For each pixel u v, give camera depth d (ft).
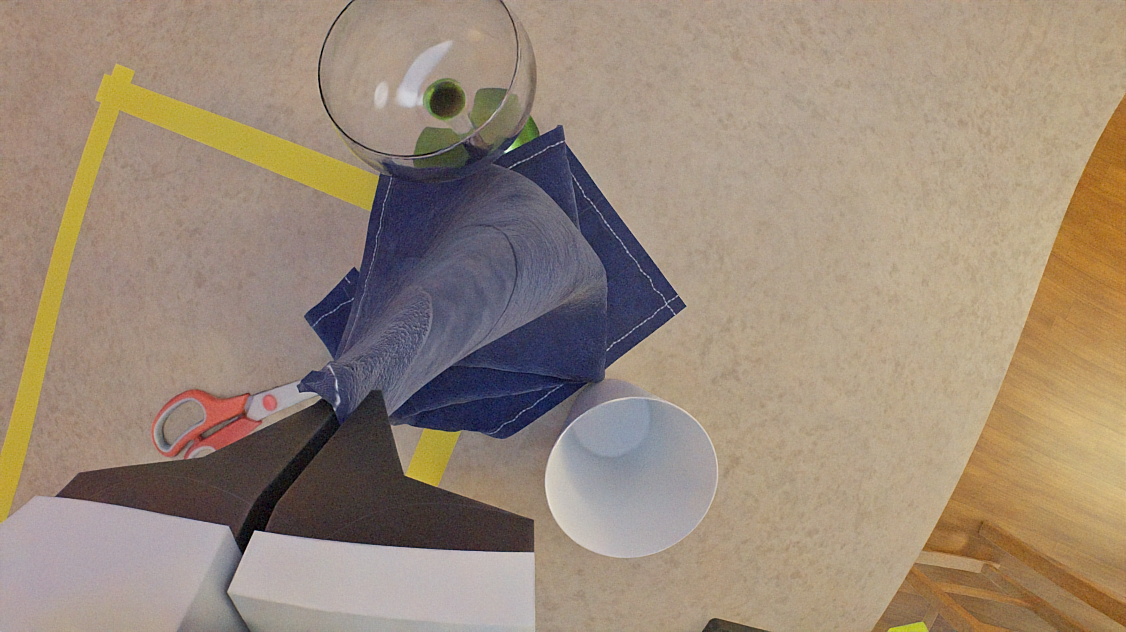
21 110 1.143
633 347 1.192
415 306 0.494
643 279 1.172
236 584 0.193
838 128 1.144
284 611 0.192
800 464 1.216
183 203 1.168
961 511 4.206
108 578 0.184
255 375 1.204
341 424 0.375
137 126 1.148
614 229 1.164
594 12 1.126
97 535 0.202
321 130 1.152
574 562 1.240
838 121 1.142
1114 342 4.049
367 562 0.213
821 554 1.239
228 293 1.187
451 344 0.539
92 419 1.222
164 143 1.153
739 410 1.204
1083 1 1.101
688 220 1.167
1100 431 4.132
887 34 1.118
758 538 1.233
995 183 1.148
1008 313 1.179
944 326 1.184
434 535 0.239
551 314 1.117
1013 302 1.177
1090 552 4.251
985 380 1.196
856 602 1.254
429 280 0.561
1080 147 1.136
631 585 1.245
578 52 1.135
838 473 1.218
